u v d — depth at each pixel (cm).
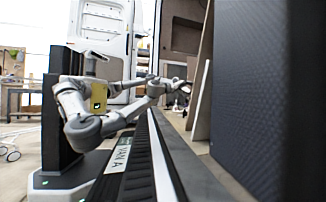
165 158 33.4
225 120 29.4
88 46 134.7
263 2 20.3
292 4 5.0
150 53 158.8
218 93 32.7
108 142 175.4
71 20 128.0
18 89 228.1
